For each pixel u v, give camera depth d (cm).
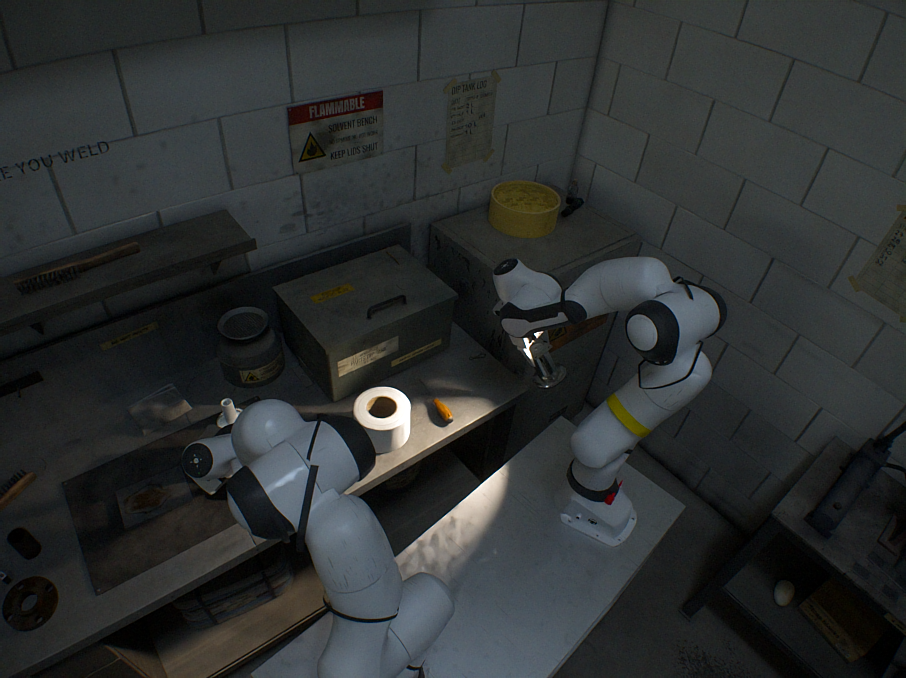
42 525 123.1
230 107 131.5
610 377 266.8
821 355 177.9
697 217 196.8
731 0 156.1
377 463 145.3
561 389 239.6
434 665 113.2
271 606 177.2
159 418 148.1
